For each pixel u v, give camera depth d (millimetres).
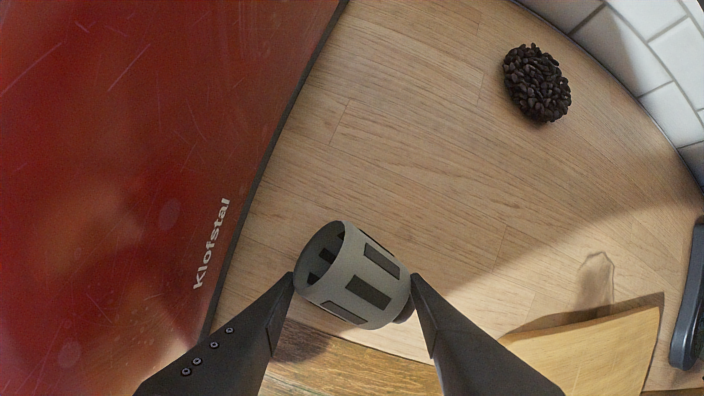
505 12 224
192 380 68
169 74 60
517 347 172
